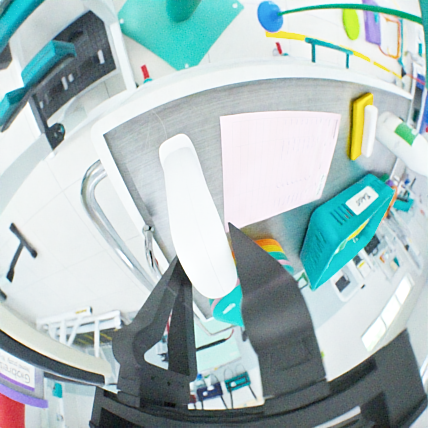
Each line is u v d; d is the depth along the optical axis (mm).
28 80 183
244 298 54
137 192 173
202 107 144
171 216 101
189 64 725
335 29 658
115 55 516
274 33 695
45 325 1730
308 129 189
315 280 335
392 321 1684
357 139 210
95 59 471
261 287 55
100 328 1820
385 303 1927
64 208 930
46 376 118
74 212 983
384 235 2642
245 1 550
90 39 412
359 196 276
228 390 1941
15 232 748
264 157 197
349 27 593
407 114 224
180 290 106
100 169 160
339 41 724
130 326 72
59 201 884
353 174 288
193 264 86
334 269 374
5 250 791
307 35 707
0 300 583
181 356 85
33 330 61
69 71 451
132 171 158
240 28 657
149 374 57
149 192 179
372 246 2009
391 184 328
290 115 171
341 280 1013
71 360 87
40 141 299
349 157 250
